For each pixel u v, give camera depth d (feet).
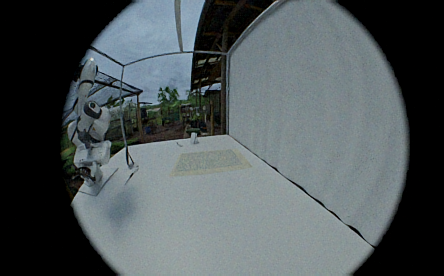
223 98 4.957
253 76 1.950
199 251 0.501
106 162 0.496
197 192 1.179
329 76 0.634
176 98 73.300
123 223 0.439
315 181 0.982
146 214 0.695
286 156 1.443
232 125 3.601
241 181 1.427
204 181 1.400
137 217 0.608
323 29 0.353
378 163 0.257
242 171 1.673
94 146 0.397
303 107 1.065
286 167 1.447
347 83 0.473
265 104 1.749
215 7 1.906
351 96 0.483
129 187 0.969
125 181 1.050
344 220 0.482
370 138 0.358
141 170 1.445
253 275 0.317
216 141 3.206
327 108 0.781
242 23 3.816
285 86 1.279
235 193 1.200
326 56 0.553
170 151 2.379
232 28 4.405
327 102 0.764
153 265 0.229
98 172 0.741
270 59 1.377
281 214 0.858
